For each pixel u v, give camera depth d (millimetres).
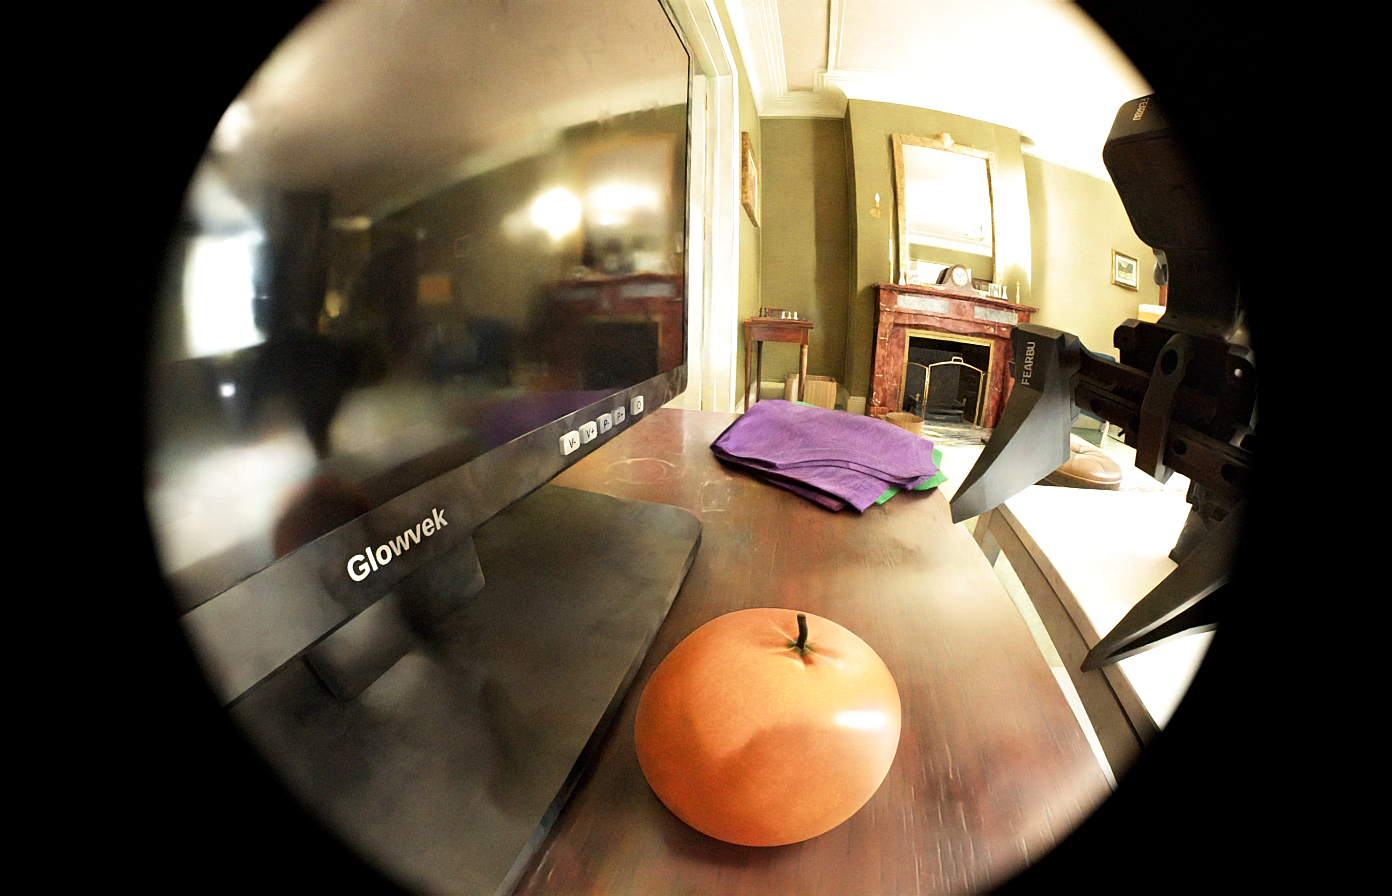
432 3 60
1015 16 912
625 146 230
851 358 3132
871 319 2885
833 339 3381
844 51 1851
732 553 231
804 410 431
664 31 247
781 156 3053
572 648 132
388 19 50
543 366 184
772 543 241
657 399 348
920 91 2077
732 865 58
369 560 87
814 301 3342
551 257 177
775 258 3335
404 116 75
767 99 2729
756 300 3260
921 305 2535
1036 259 2573
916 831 58
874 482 307
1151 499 282
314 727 58
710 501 300
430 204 99
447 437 126
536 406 181
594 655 129
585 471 351
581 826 68
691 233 1975
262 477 54
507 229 142
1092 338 2527
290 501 62
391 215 85
